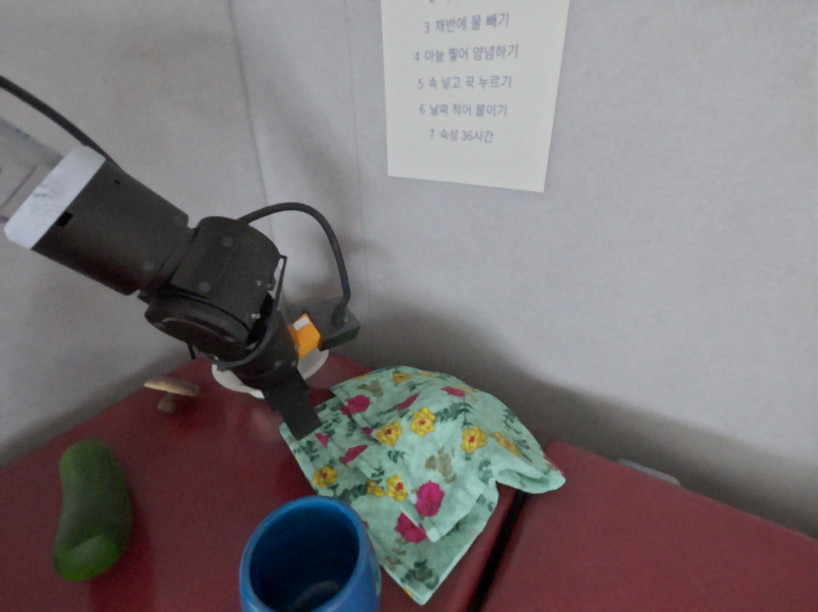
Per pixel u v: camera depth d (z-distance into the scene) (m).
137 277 0.211
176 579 0.306
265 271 0.261
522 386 0.550
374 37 0.457
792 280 0.350
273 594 0.270
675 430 0.462
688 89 0.335
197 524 0.344
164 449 0.417
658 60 0.337
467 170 0.464
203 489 0.374
